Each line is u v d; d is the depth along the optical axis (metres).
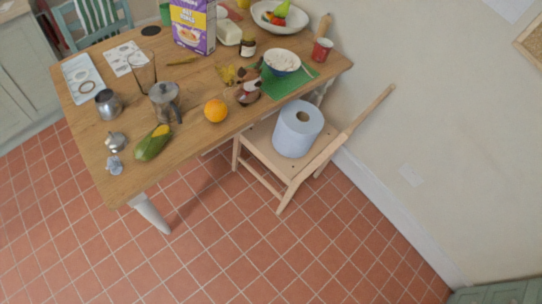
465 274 1.239
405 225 1.460
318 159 0.853
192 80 0.872
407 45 0.892
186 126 0.770
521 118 0.662
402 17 0.834
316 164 0.880
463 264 1.222
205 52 0.926
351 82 1.242
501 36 0.587
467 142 0.900
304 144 1.032
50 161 1.343
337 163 1.682
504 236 0.922
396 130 1.186
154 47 0.938
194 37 0.886
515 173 0.769
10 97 1.048
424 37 0.815
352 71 1.195
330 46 1.009
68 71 0.804
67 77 0.788
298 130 0.966
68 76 0.791
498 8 0.542
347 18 1.029
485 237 1.021
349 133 0.694
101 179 0.635
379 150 1.351
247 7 1.200
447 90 0.861
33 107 1.219
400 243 1.496
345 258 1.395
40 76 1.133
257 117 0.847
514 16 0.516
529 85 0.588
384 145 1.303
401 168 1.277
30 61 1.022
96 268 1.120
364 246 1.450
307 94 1.558
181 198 1.409
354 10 0.976
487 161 0.858
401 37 0.891
